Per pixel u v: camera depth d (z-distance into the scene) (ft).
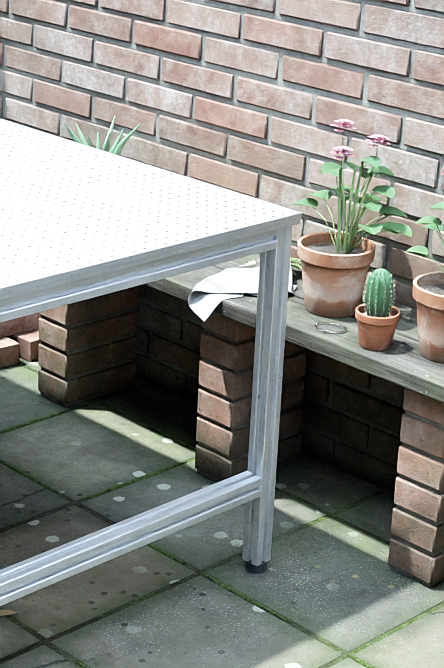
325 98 11.297
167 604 10.035
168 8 12.269
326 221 11.546
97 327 12.860
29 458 11.957
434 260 10.188
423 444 10.122
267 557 10.472
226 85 11.983
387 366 10.031
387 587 10.372
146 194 9.870
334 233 11.019
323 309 10.762
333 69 11.185
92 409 12.882
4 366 13.631
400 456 10.289
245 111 11.895
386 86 10.869
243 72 11.857
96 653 9.460
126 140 12.307
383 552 10.821
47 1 13.315
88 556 9.246
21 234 8.960
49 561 9.018
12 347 13.626
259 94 11.766
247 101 11.872
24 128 11.355
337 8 11.029
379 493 11.691
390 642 9.735
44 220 9.238
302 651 9.591
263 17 11.579
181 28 12.239
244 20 11.699
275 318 9.818
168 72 12.419
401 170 10.926
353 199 11.337
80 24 13.065
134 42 12.627
